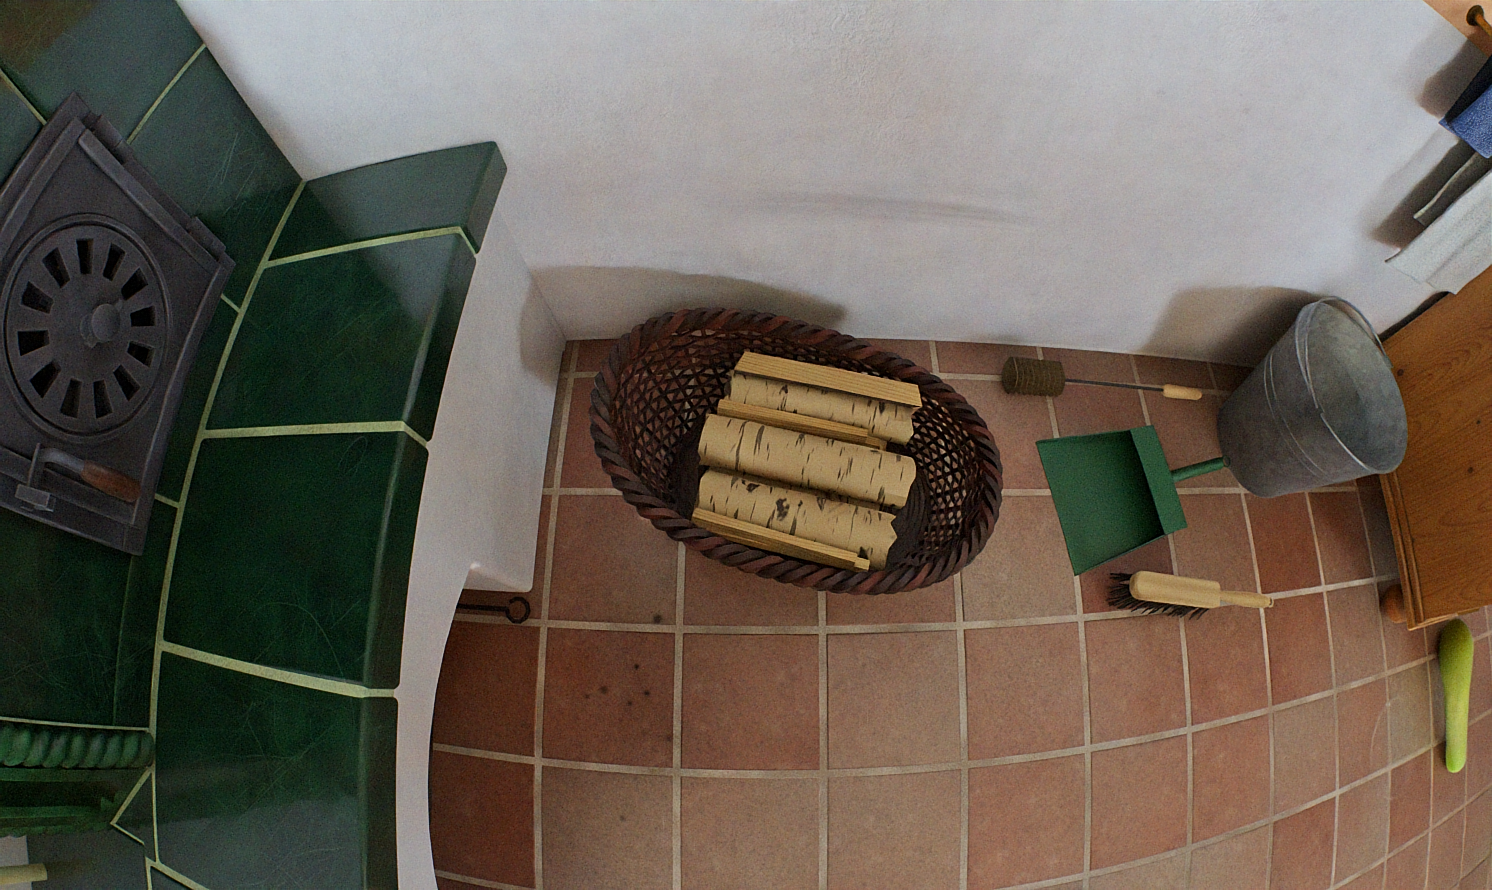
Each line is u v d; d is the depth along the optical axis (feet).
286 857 1.012
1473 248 1.351
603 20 1.391
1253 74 1.290
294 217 1.694
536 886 2.200
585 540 2.741
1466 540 1.847
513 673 2.528
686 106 1.726
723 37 1.476
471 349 2.008
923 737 2.446
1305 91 1.269
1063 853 2.236
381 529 1.309
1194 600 2.383
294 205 1.720
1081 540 2.734
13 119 0.490
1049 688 2.504
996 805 2.332
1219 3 1.098
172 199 1.140
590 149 1.880
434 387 1.545
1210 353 3.020
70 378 0.825
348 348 1.485
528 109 1.679
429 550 1.734
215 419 1.415
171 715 1.105
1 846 0.706
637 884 2.220
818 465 2.413
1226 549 2.711
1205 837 2.201
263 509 1.319
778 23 1.430
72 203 0.736
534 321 2.620
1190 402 3.010
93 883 0.858
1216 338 2.858
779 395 2.548
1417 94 1.046
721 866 2.257
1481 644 2.386
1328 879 2.007
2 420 0.623
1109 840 2.241
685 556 2.721
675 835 2.306
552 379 2.905
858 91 1.663
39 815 0.661
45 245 0.677
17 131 0.516
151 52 0.866
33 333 0.997
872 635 2.601
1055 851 2.242
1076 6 1.255
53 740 0.707
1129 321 2.803
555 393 2.966
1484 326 1.654
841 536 2.292
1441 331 1.983
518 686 2.509
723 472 2.569
